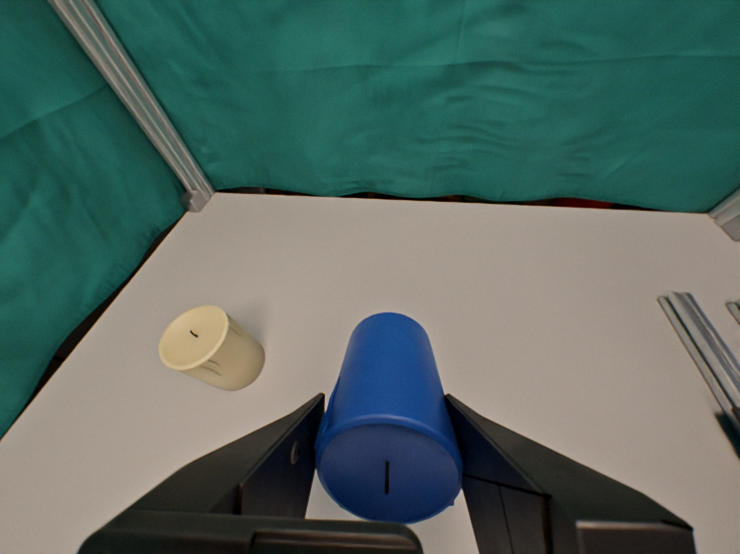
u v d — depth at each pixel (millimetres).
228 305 343
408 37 280
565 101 307
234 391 276
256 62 323
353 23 284
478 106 334
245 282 364
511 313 310
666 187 372
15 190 265
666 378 256
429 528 204
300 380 279
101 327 335
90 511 223
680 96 295
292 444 84
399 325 158
